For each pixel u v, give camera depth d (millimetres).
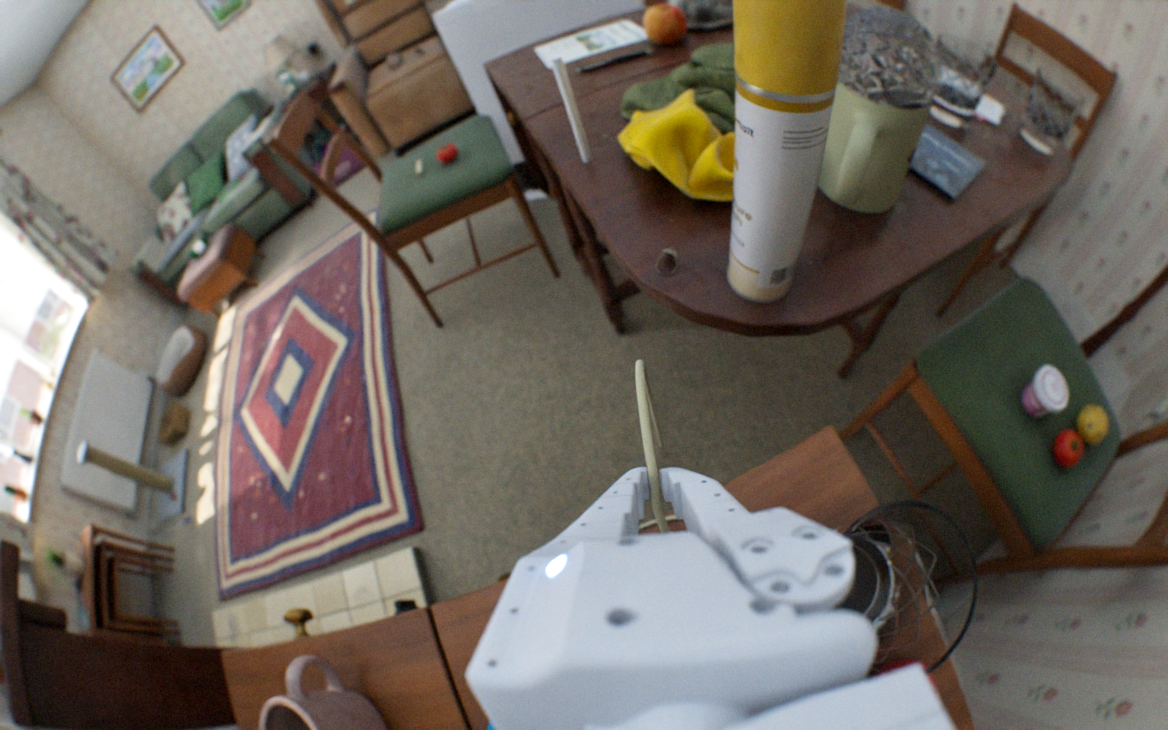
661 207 390
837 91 260
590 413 1112
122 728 140
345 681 267
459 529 1047
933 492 783
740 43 154
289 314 1695
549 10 870
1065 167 290
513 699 51
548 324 1277
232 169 1870
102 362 1338
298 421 1367
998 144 333
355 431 1273
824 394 975
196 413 1629
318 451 1275
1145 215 346
